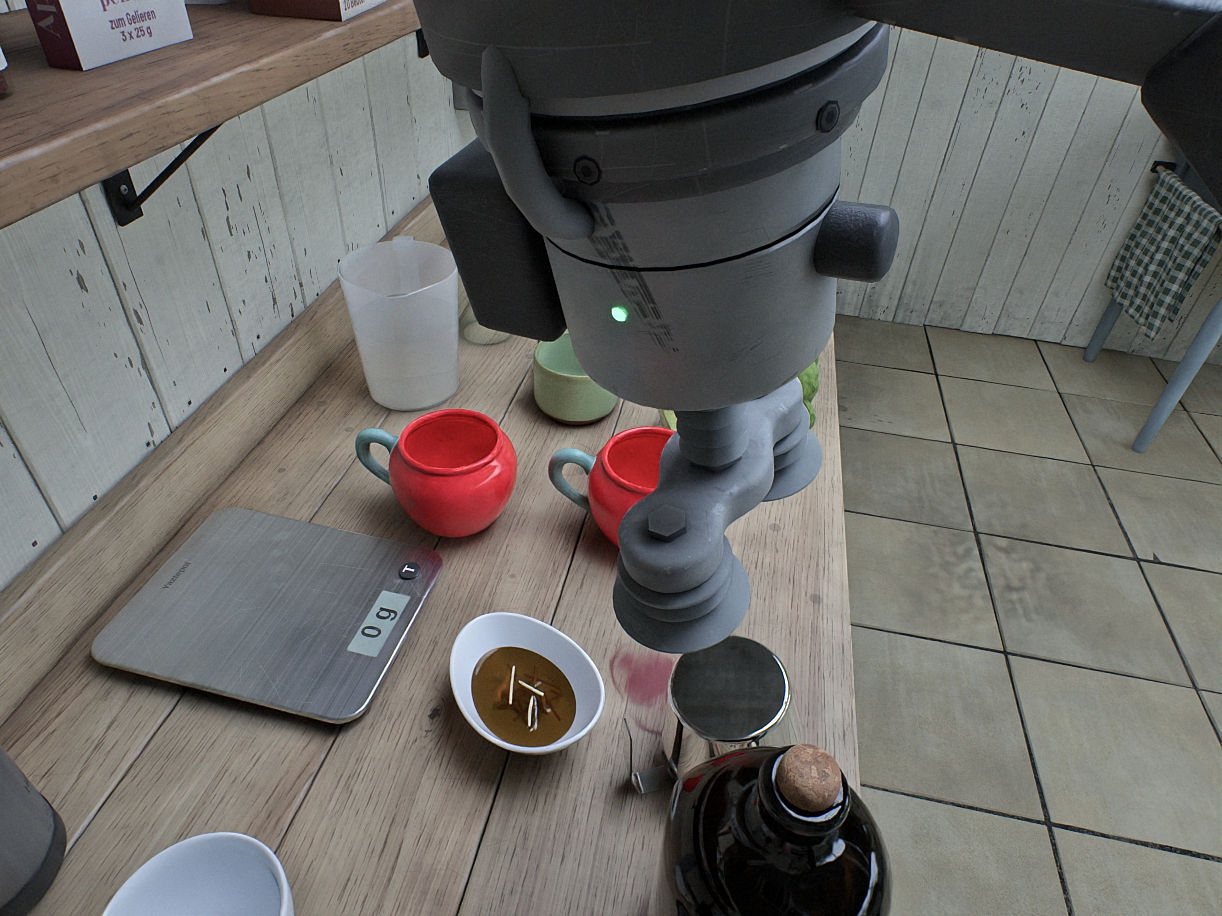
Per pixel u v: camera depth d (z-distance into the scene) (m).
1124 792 1.498
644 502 0.173
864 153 2.591
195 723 0.543
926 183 2.611
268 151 0.762
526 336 0.160
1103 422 2.485
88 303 0.577
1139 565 1.988
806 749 0.318
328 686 0.551
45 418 0.556
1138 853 1.407
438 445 0.726
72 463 0.587
